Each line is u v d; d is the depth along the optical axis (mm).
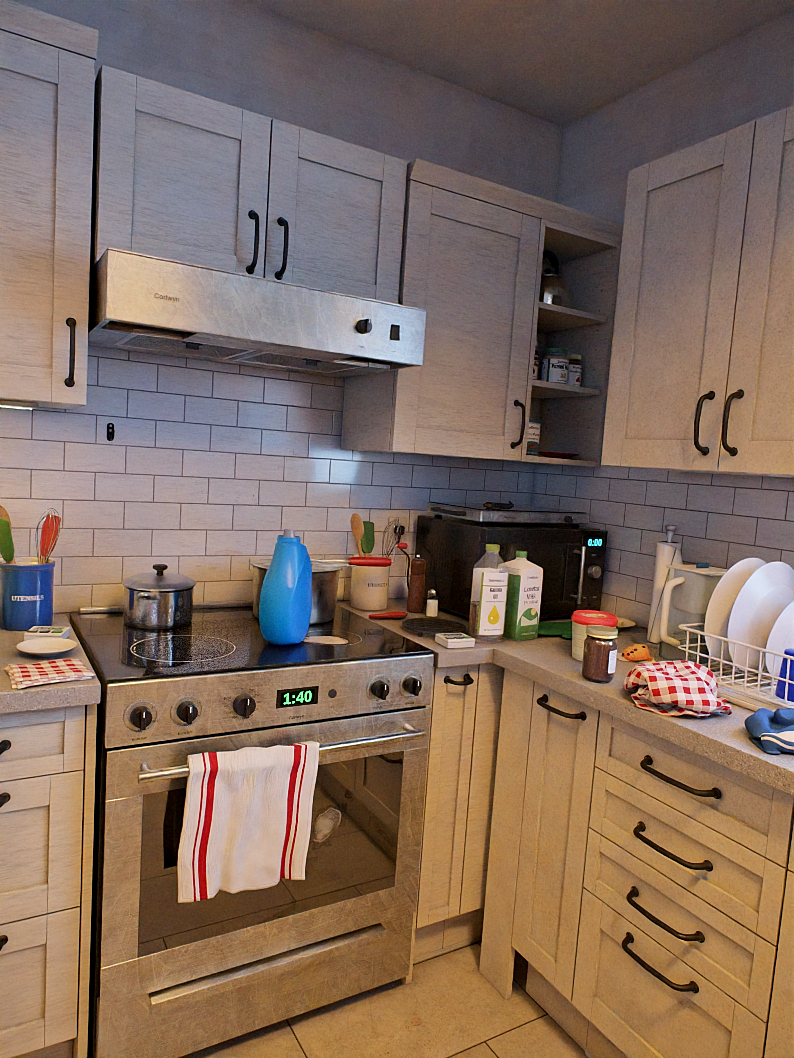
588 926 1636
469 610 2157
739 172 1615
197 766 1438
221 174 1693
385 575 2247
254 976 1605
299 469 2228
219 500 2113
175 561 2070
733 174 1627
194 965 1555
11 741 1370
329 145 1809
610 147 2398
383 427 2046
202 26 1943
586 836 1645
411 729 1730
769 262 1552
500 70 2246
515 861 1857
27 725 1381
